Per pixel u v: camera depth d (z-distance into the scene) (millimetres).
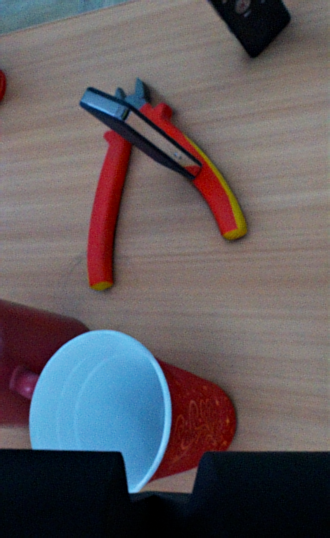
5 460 66
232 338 373
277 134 391
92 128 474
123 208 440
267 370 357
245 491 63
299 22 403
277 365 355
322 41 391
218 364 374
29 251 476
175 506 90
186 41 448
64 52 511
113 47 484
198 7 450
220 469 65
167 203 422
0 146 523
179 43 451
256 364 361
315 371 343
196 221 406
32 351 357
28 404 362
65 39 514
